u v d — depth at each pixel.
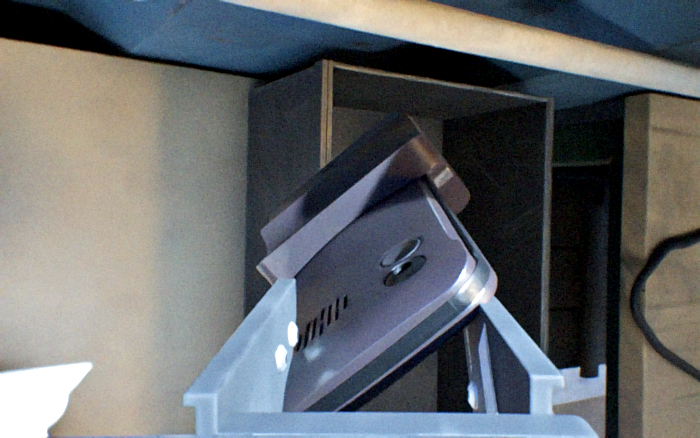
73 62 0.432
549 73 0.491
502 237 0.535
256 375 0.112
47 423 0.428
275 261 0.227
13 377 0.417
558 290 1.119
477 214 0.561
